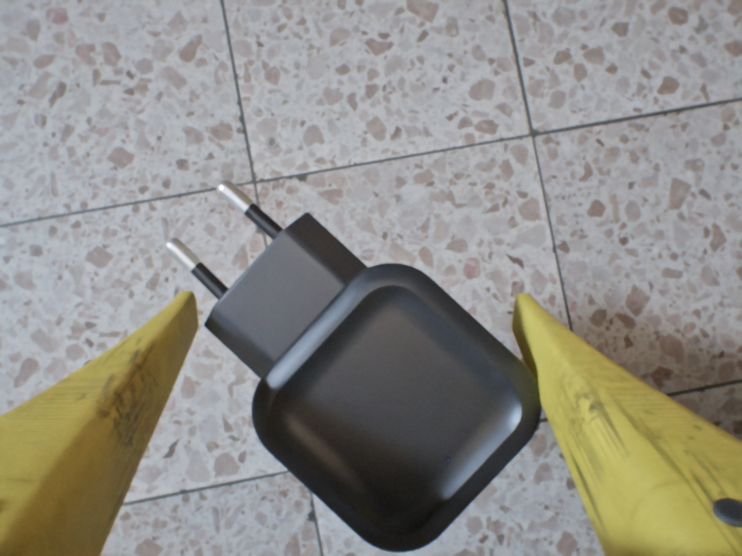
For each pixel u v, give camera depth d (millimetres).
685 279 235
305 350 128
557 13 238
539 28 238
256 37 232
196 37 230
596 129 237
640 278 235
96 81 228
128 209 226
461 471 128
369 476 129
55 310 223
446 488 128
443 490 128
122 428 101
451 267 231
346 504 128
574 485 229
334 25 233
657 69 239
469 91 235
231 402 224
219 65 230
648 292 234
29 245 223
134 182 227
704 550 73
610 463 93
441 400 128
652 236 236
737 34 242
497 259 232
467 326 127
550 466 229
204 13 231
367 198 231
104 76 228
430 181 232
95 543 91
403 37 235
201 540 221
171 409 223
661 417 97
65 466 86
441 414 128
